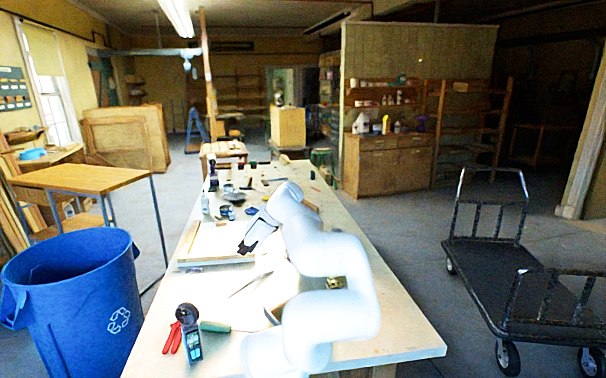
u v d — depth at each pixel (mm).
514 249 2481
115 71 7630
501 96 8311
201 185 5161
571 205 3543
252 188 2379
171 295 1214
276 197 815
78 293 1501
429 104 4715
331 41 11038
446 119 4875
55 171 2575
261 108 10617
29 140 3788
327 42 11015
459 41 4508
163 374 880
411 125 4597
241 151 4006
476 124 5051
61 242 1904
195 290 1240
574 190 3497
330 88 7906
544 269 1568
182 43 9897
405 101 4458
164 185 5214
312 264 556
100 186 2154
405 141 4239
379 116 4570
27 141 3745
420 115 4262
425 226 3537
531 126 5321
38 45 4137
